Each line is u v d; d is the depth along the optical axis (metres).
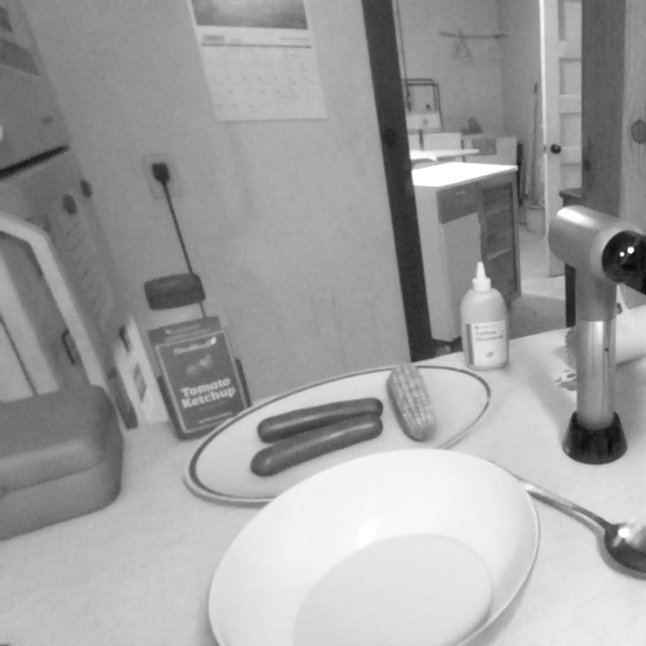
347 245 1.812
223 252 1.644
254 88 1.537
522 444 0.692
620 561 0.511
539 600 0.483
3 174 0.948
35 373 0.873
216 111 1.512
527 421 0.739
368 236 1.836
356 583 0.465
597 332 0.604
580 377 0.635
